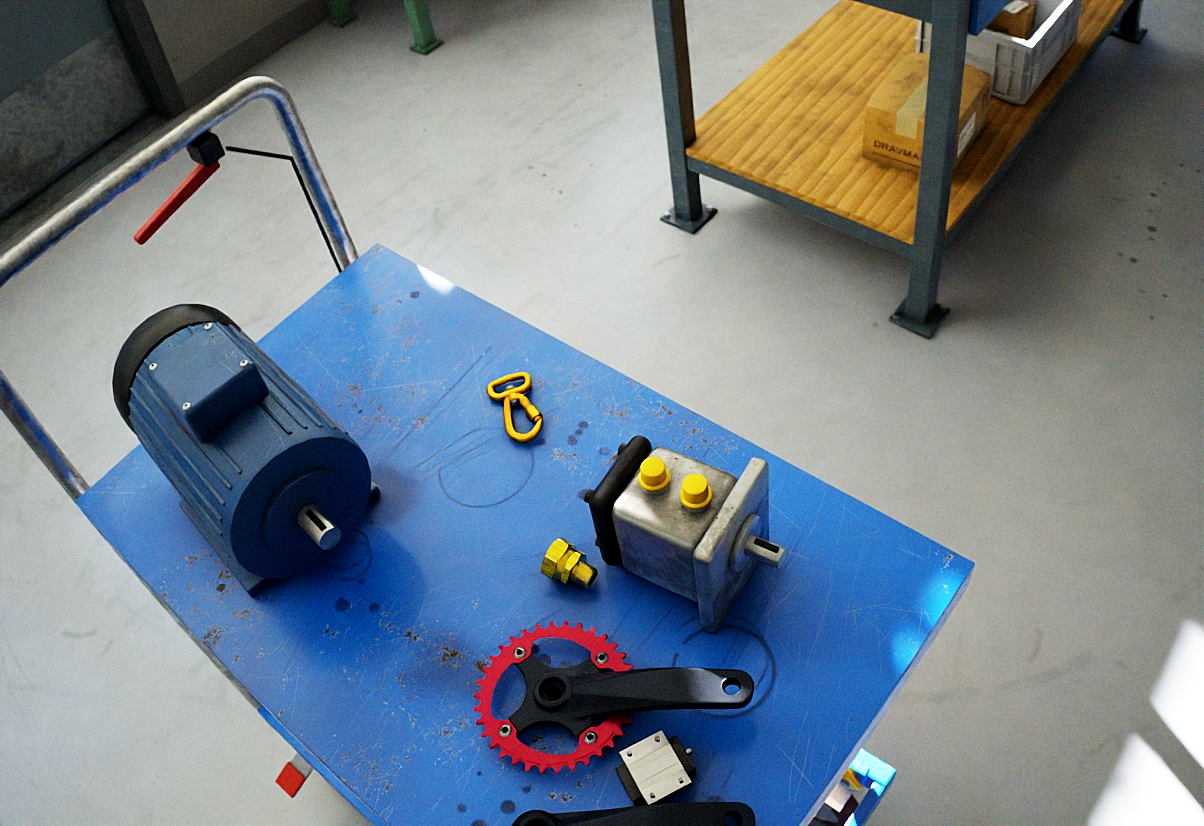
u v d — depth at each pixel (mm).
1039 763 1494
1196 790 1415
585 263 2380
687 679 813
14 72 2711
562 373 1119
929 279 2024
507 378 1111
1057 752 1501
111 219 2788
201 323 1003
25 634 1875
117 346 2412
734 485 862
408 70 3080
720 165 2226
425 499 1029
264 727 1700
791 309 2205
